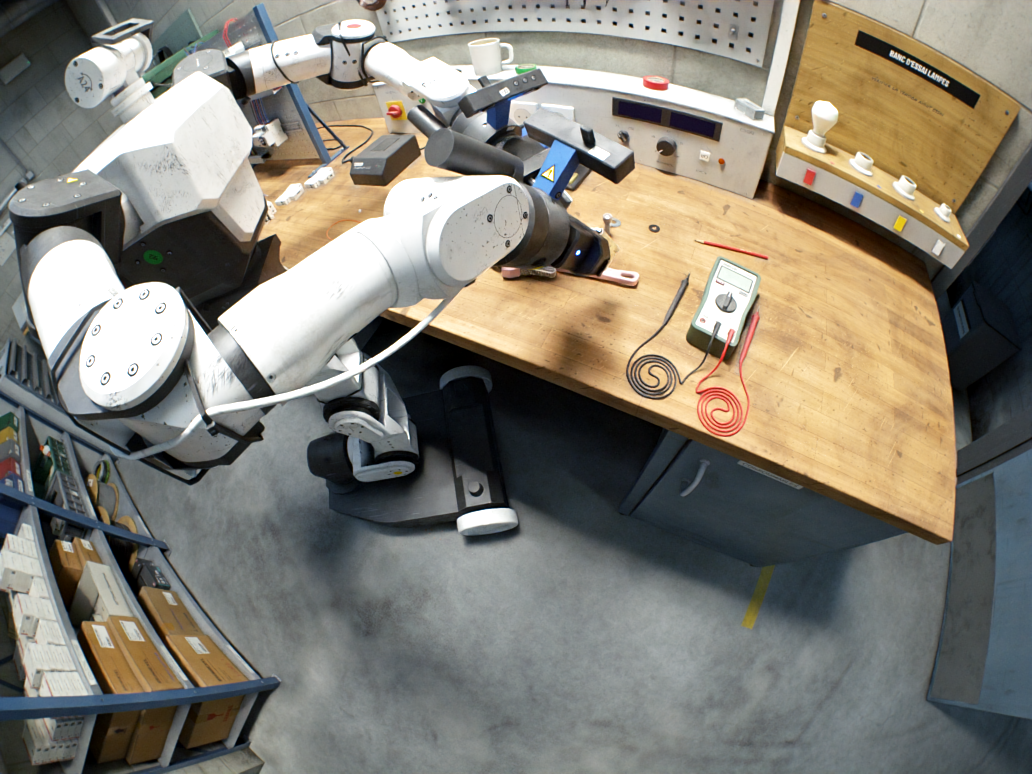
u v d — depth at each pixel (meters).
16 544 0.494
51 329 0.133
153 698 0.547
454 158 0.273
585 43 0.699
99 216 0.202
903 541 1.069
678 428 0.551
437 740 1.007
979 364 1.091
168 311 0.148
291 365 0.207
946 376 0.492
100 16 0.722
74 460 1.180
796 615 1.057
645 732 0.958
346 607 1.263
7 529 0.576
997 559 0.669
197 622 1.122
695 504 0.864
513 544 1.333
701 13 0.502
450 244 0.250
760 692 0.950
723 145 0.675
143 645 0.713
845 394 0.515
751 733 0.877
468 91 0.475
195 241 0.362
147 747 0.515
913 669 0.795
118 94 0.204
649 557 1.255
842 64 0.420
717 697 0.976
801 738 0.813
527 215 0.303
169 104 0.255
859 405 0.502
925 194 0.503
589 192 0.788
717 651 1.059
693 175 0.783
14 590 0.430
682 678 1.035
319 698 1.086
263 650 1.178
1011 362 0.932
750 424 0.518
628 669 1.081
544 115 0.347
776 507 0.664
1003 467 0.774
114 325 0.134
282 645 1.190
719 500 0.774
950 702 0.570
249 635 1.207
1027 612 0.432
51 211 0.145
